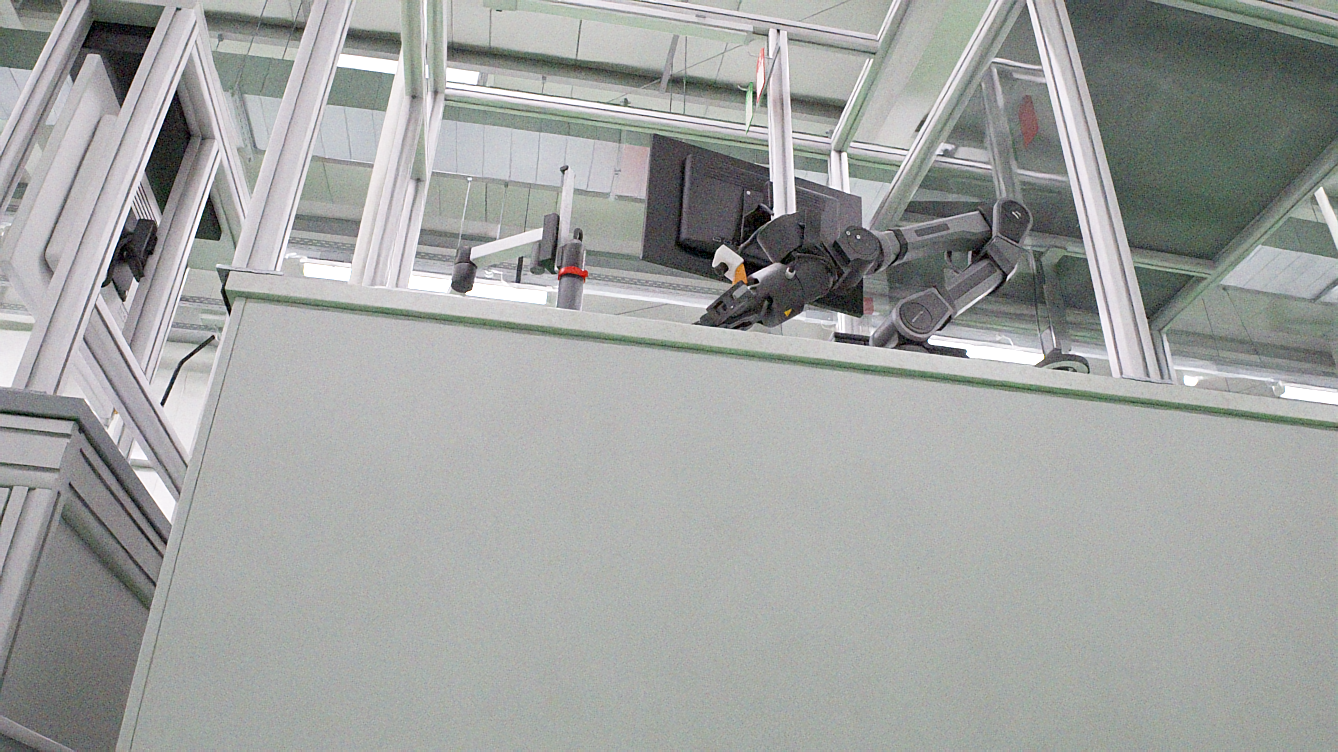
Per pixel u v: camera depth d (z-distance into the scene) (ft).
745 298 4.102
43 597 3.377
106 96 4.406
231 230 5.611
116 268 4.523
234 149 5.240
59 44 4.175
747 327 4.311
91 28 4.391
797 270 4.323
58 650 3.532
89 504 3.584
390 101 7.967
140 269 4.445
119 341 4.025
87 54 4.372
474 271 6.213
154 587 4.418
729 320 4.204
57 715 3.560
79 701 3.755
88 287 3.673
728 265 4.374
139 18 4.418
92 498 3.606
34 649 3.335
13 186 3.888
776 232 4.407
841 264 4.417
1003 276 4.678
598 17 7.239
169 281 4.523
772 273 4.276
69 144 4.111
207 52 4.630
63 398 3.397
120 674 4.173
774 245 4.414
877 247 4.469
